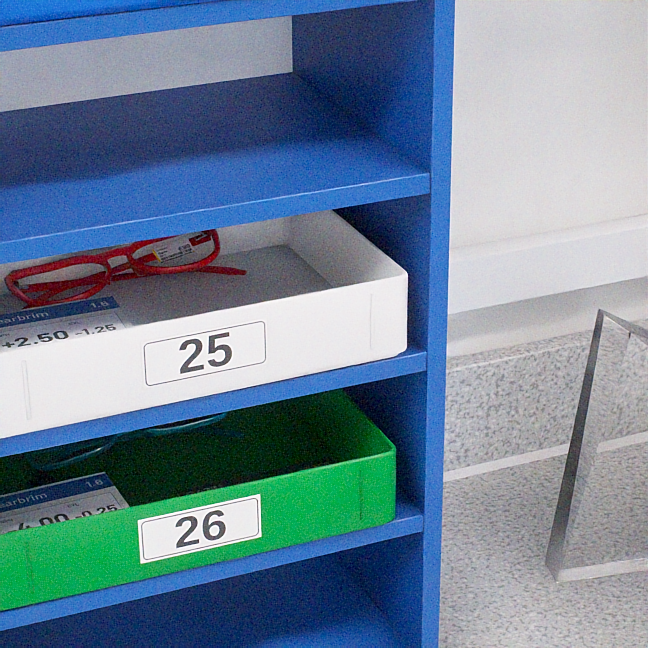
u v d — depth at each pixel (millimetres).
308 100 1035
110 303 964
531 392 1287
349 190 909
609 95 1231
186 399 921
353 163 938
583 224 1267
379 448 1008
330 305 930
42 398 881
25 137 980
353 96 1004
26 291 1027
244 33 1063
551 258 1236
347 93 1011
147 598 1127
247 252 1084
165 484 1039
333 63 1022
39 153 956
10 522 974
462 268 1209
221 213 885
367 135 979
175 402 920
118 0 814
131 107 1025
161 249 1054
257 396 939
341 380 956
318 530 986
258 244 1090
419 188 926
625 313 1317
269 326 920
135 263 1024
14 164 941
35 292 1032
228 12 842
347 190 909
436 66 899
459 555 1193
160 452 1073
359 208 1026
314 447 1078
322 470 970
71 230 857
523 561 1186
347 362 950
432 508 1018
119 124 998
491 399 1274
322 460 1062
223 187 907
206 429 1090
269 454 1070
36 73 1021
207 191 902
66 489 1006
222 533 961
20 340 923
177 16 832
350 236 1006
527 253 1226
